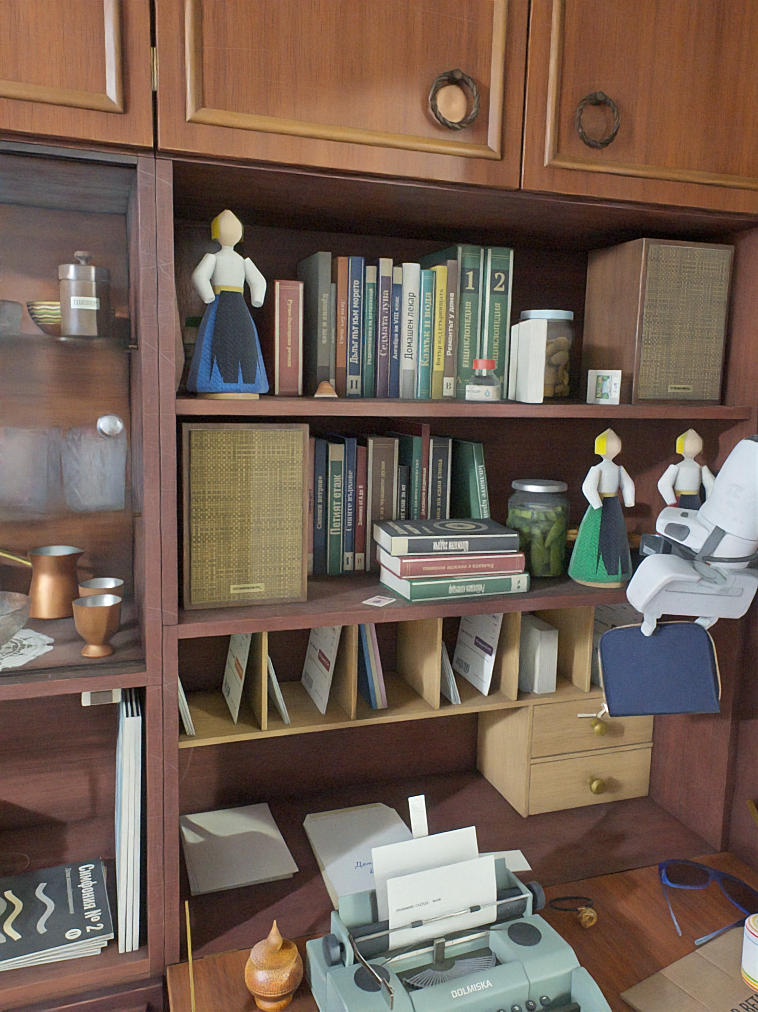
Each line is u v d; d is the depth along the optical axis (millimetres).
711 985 1045
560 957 984
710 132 1126
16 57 845
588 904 1165
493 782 1536
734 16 1112
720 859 1325
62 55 859
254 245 1327
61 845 1293
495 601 1144
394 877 1033
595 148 1073
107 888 1190
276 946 990
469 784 1540
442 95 995
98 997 1018
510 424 1524
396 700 1381
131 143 892
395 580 1176
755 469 1058
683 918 1178
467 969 999
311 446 1235
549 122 1041
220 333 1027
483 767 1575
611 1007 1009
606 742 1466
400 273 1238
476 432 1504
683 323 1245
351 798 1478
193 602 1060
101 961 1046
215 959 1071
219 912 1162
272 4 918
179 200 1145
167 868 1042
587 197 1088
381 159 983
